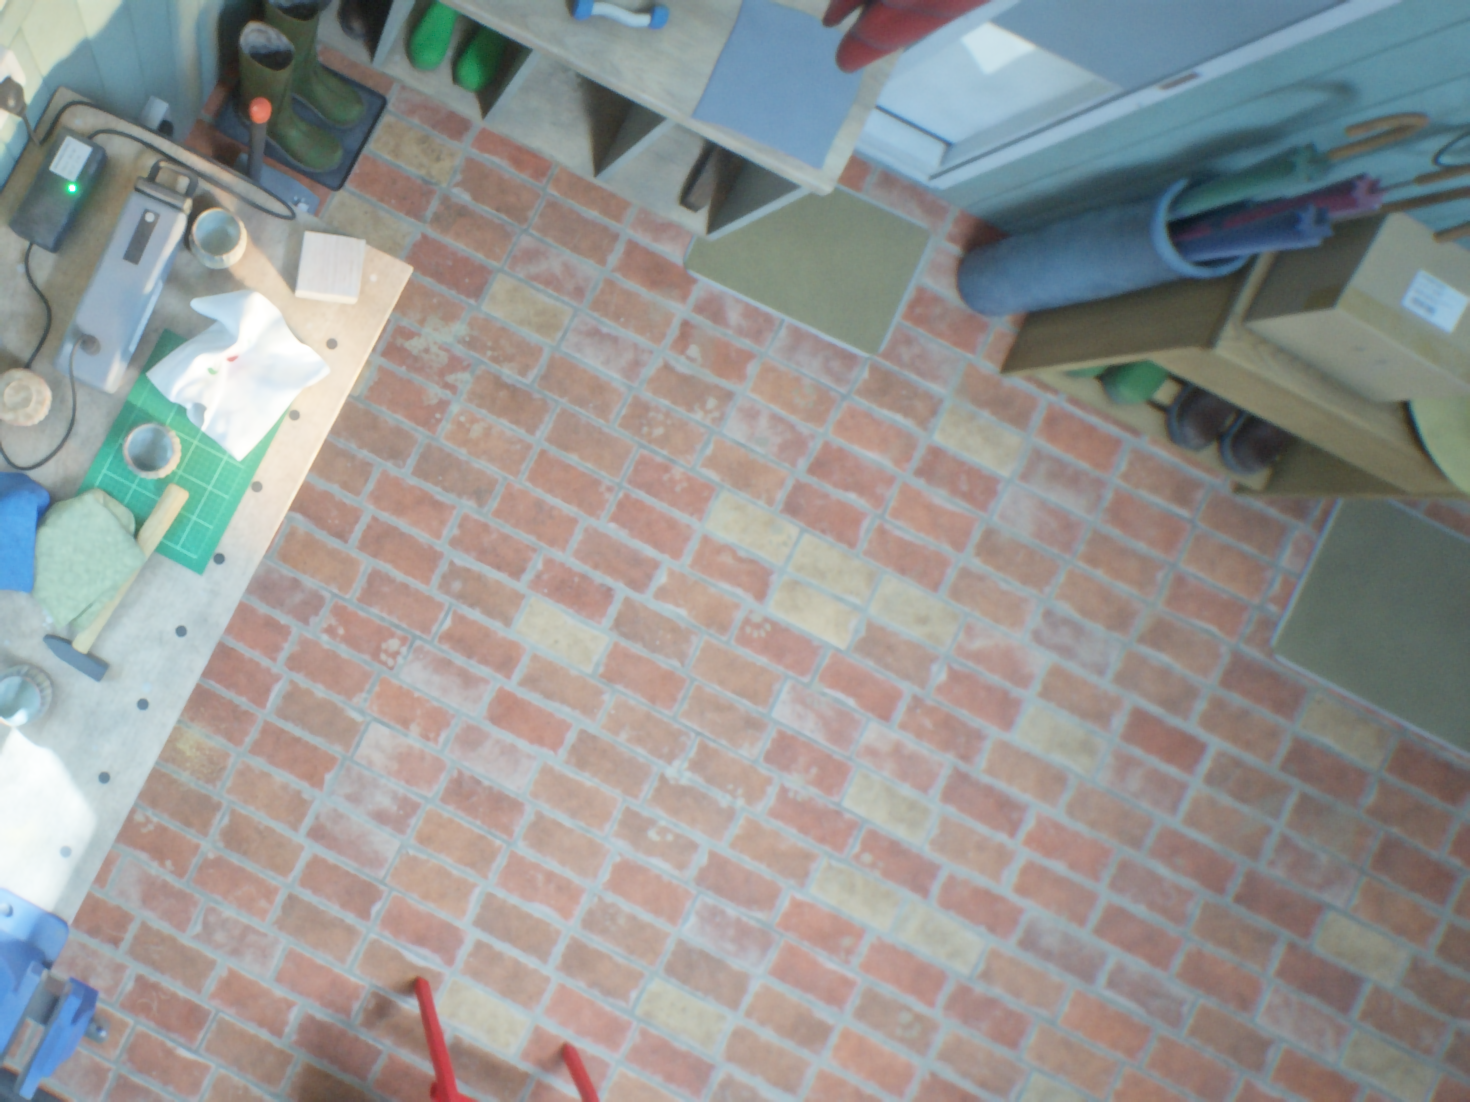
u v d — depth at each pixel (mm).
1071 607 2077
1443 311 1491
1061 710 2068
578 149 2061
